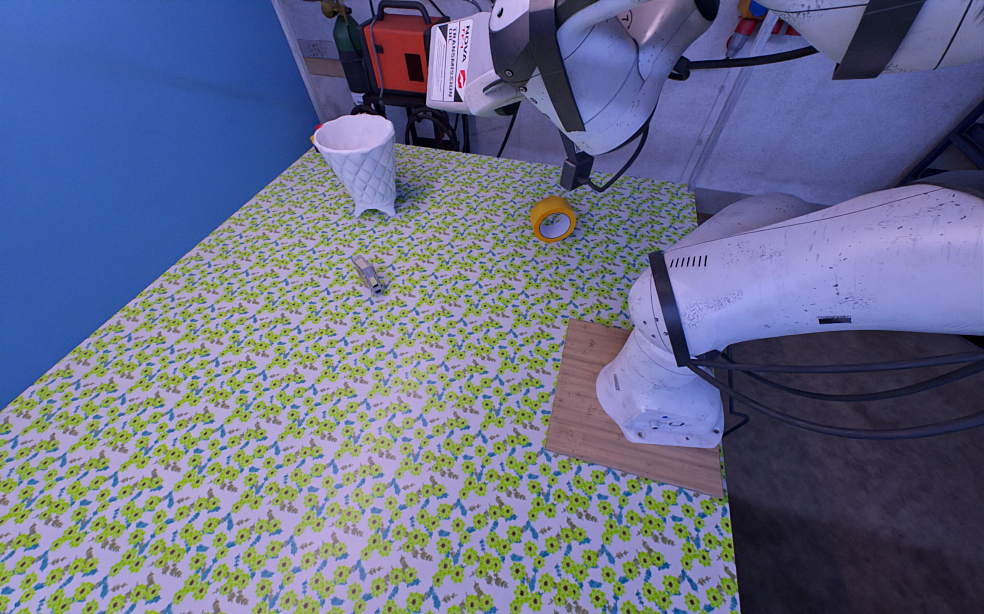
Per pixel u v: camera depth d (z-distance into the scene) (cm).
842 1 17.2
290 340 74.3
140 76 74.4
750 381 144.5
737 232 32.8
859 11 17.2
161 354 72.4
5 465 59.2
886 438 22.7
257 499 55.8
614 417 61.4
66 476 58.1
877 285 24.4
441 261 88.5
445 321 77.1
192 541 52.5
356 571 50.1
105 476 58.1
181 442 61.4
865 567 106.6
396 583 49.3
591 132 34.1
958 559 107.6
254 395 66.7
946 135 155.1
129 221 77.8
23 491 56.8
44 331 68.4
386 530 53.2
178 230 87.7
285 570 50.2
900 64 18.5
